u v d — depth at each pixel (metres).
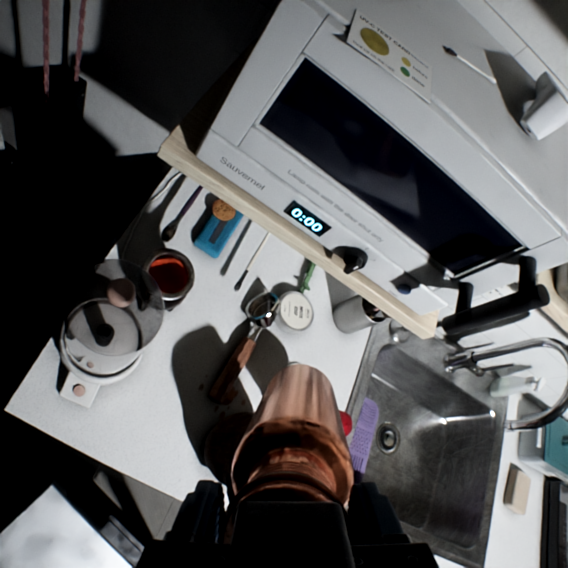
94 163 1.073
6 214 0.771
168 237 0.764
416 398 1.189
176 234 0.827
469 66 0.387
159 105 0.818
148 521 1.398
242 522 0.108
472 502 1.014
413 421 1.175
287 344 0.867
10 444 1.273
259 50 0.337
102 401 0.667
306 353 0.881
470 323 0.435
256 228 0.922
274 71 0.350
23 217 0.867
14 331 1.388
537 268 0.413
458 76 0.366
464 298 0.463
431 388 1.112
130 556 1.154
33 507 0.578
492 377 1.139
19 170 1.261
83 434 0.636
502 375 1.150
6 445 1.267
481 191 0.368
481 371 1.030
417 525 1.070
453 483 1.097
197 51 0.681
